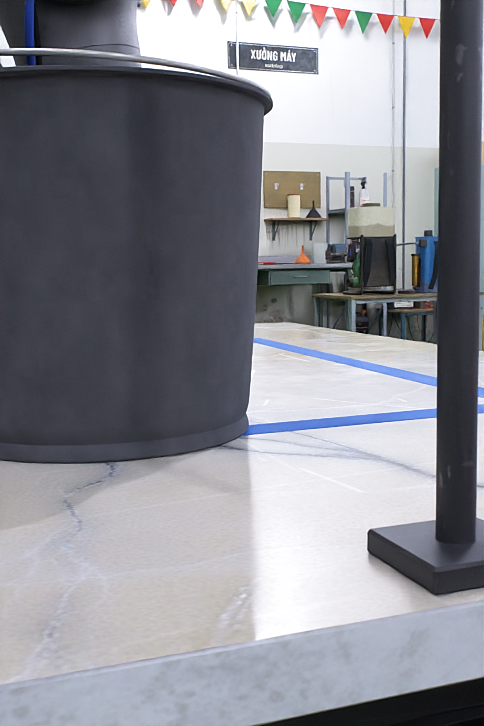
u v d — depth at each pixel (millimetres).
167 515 479
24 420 606
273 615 341
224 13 7664
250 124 648
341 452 629
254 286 691
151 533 447
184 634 325
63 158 569
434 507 485
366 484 538
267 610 346
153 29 7457
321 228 8205
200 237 613
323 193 8176
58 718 296
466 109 363
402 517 468
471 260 371
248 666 319
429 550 378
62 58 677
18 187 574
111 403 602
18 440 612
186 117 592
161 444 622
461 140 365
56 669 298
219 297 635
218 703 316
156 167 585
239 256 651
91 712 300
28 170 571
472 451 381
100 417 602
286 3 7859
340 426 728
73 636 325
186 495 519
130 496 519
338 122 8158
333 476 559
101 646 316
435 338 6853
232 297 648
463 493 382
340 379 1017
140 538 439
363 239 5937
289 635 325
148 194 585
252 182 661
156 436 619
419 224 8577
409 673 344
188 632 326
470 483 382
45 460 607
